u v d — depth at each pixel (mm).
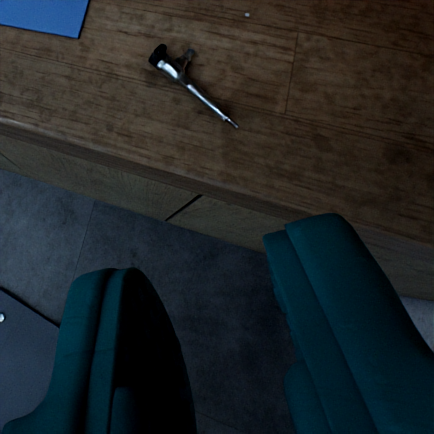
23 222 1073
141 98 199
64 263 1021
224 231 684
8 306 998
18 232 1067
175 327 932
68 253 1027
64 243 1037
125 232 1019
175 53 204
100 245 1020
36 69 215
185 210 600
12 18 226
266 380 870
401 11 190
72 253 1026
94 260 1011
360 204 167
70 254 1026
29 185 1103
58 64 213
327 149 176
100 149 195
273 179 176
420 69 180
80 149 206
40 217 1069
